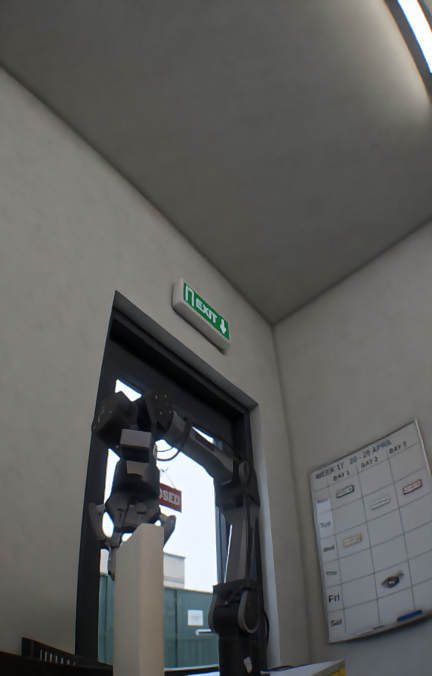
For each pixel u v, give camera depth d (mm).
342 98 1385
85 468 877
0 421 732
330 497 1568
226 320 1760
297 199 1768
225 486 761
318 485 1644
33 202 1093
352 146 1551
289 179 1692
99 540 434
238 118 1480
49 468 790
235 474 756
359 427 1645
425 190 1679
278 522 1488
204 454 706
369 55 1219
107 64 1268
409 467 1357
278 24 1167
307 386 1982
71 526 765
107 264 1298
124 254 1409
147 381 1419
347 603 1242
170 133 1522
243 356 1877
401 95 1331
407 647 954
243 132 1527
